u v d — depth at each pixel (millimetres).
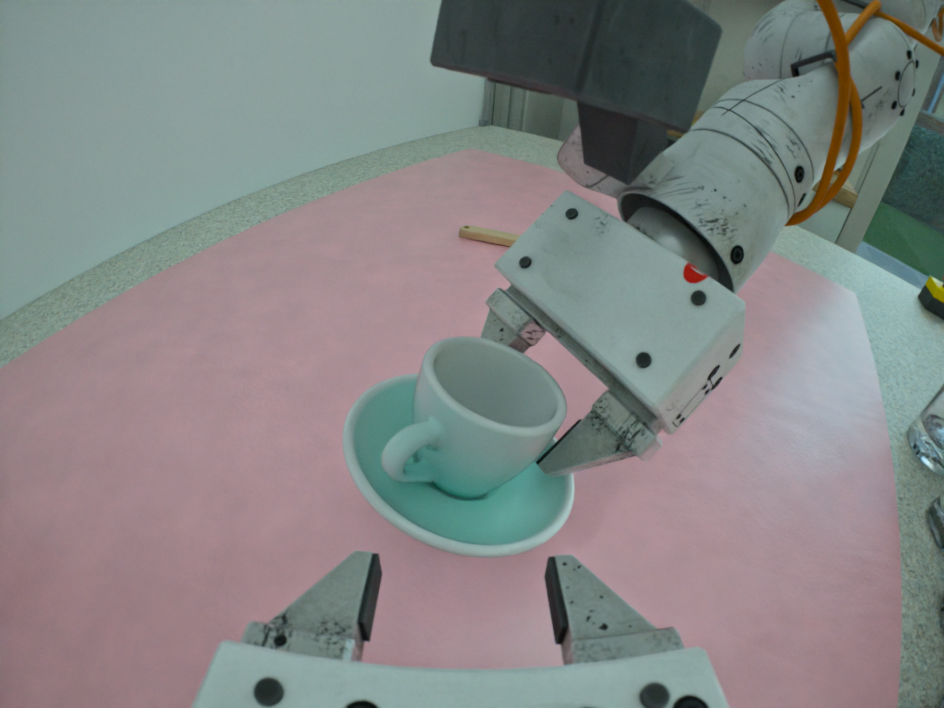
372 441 192
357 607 105
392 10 687
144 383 321
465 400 215
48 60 296
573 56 69
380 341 385
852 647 183
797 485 286
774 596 218
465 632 208
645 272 165
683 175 160
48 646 149
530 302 213
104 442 268
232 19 467
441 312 424
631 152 119
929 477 286
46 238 395
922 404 369
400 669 70
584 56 68
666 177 165
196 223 575
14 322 371
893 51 121
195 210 589
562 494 198
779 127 148
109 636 167
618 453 167
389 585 225
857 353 434
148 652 167
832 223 840
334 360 363
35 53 278
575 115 1579
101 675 149
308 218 580
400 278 466
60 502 221
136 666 159
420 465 175
